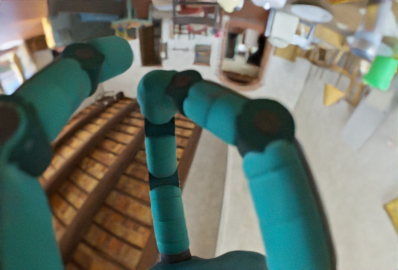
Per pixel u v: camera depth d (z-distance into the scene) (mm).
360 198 1213
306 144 3492
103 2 326
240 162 2950
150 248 1541
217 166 3457
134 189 2697
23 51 1841
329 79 2540
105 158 3260
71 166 2584
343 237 1228
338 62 2109
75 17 1267
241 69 8762
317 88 3125
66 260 1059
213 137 4385
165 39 4227
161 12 1486
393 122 806
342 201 1608
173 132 69
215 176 3203
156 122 63
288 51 3391
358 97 1542
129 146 3264
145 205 2442
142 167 3212
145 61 5181
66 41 1439
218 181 3091
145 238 1903
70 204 1967
